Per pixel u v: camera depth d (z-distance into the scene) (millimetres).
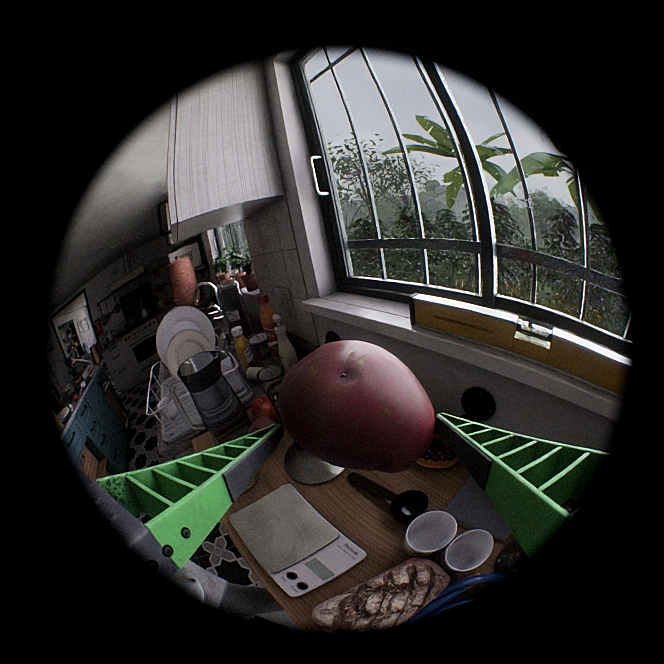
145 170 694
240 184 436
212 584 178
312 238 544
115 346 2306
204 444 488
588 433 140
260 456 91
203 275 2393
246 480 74
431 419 107
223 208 447
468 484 291
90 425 825
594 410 116
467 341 299
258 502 320
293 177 463
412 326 371
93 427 839
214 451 82
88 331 3542
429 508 281
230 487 62
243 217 703
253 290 1016
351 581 179
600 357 113
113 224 1078
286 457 425
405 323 385
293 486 374
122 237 1607
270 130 406
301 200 492
